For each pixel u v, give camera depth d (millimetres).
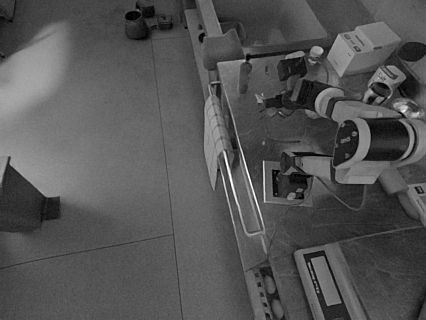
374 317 501
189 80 2194
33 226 1482
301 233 680
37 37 2413
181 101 2076
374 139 321
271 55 1082
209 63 1027
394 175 711
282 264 640
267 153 801
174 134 1912
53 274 1425
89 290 1390
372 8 1064
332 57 996
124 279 1421
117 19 2588
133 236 1536
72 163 1770
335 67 991
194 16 2313
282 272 631
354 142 328
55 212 1557
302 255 594
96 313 1338
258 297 1200
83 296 1375
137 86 2143
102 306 1354
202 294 1393
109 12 2643
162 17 2485
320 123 864
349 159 342
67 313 1338
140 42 2421
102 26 2526
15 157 1782
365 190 434
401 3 955
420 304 517
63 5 2672
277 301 1141
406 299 519
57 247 1495
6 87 2096
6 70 2188
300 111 889
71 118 1960
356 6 1105
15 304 1362
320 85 517
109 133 1901
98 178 1719
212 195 1676
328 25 1171
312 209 713
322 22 1182
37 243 1504
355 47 895
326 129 852
